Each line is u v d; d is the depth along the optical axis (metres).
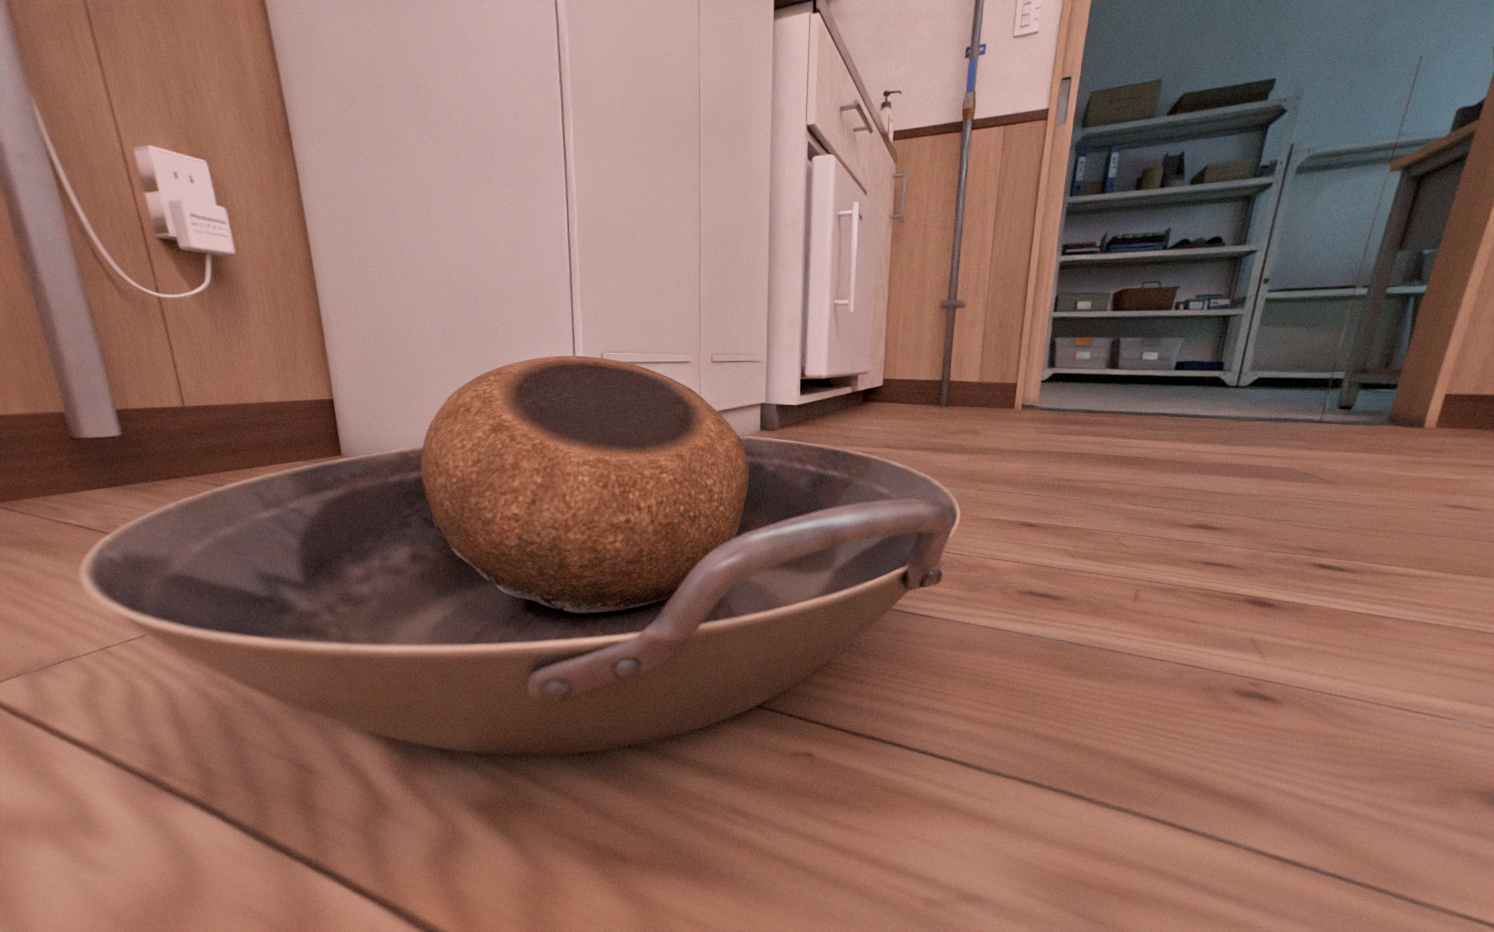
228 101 0.735
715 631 0.153
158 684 0.282
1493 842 0.207
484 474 0.306
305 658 0.141
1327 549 0.515
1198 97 3.692
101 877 0.183
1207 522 0.592
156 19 0.676
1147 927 0.169
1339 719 0.271
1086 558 0.477
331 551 0.330
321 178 0.771
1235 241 4.031
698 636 0.152
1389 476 0.858
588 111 0.627
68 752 0.238
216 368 0.743
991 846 0.194
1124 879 0.184
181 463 0.716
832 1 1.897
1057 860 0.189
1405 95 3.634
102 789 0.218
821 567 0.388
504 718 0.164
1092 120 3.916
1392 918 0.177
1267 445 1.160
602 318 0.684
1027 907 0.173
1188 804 0.215
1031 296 1.817
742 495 0.384
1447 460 1.010
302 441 0.833
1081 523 0.579
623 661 0.142
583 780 0.220
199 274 0.721
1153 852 0.194
